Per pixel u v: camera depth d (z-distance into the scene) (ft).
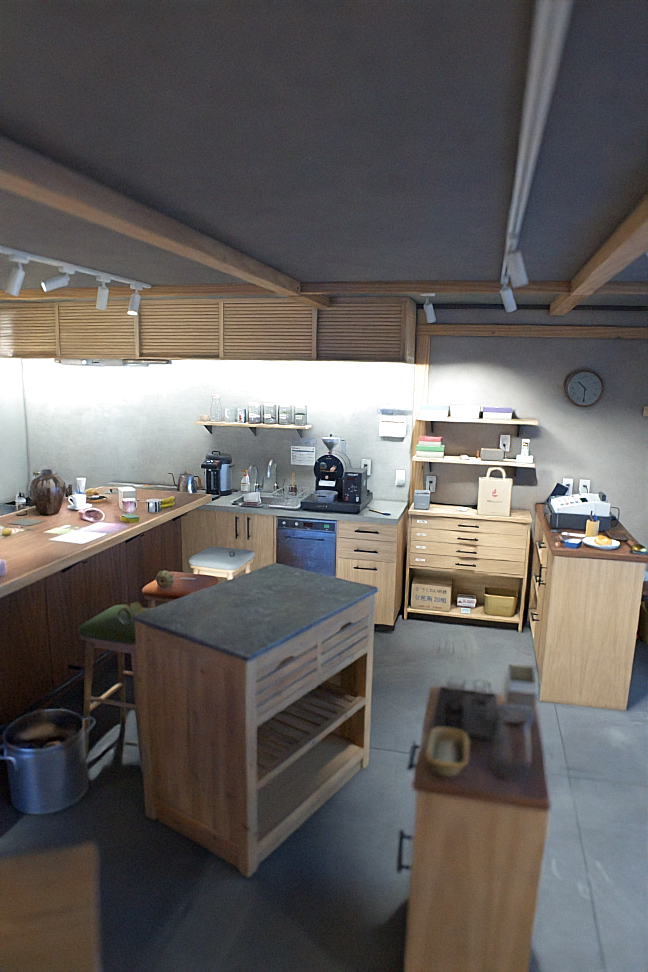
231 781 7.446
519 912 5.325
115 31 3.028
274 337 14.708
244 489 16.758
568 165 4.892
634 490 14.743
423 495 15.143
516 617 15.219
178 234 7.191
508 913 5.352
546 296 13.007
